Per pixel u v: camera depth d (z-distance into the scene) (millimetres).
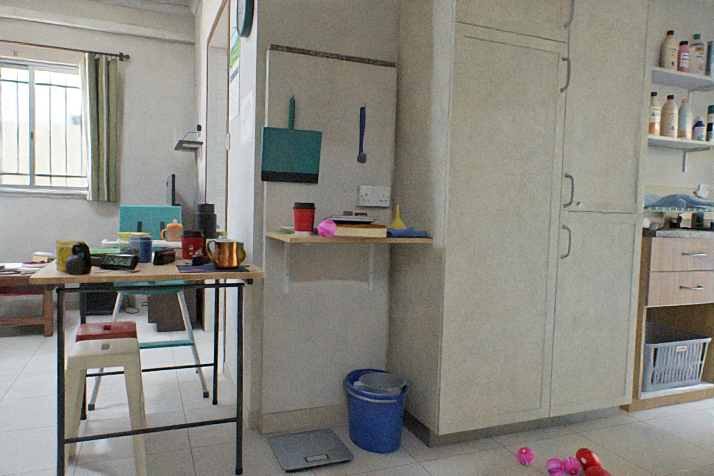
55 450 2005
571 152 2217
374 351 2386
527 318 2194
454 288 2044
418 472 1920
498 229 2106
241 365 1855
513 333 2171
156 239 2776
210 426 2259
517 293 2165
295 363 2243
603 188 2311
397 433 2076
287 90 2152
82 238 4520
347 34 2295
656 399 2627
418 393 2199
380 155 2333
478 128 2038
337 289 2296
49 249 4429
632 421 2451
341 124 2252
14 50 4202
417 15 2222
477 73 2019
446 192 2006
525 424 2302
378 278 2370
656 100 2875
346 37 2294
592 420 2448
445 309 2025
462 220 2037
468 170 2033
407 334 2293
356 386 2070
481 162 2053
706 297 2625
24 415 2316
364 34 2326
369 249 2334
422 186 2176
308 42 2230
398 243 2068
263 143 2081
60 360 1635
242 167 2436
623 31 2296
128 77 4576
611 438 2259
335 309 2298
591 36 2227
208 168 3832
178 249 2031
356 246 2317
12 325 3912
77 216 4494
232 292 2694
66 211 4460
